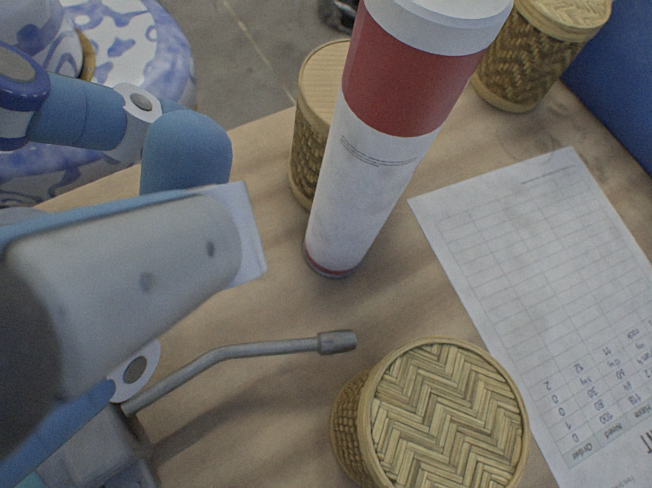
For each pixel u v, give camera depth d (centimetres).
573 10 35.7
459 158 41.2
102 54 44.7
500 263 37.2
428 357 21.7
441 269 36.1
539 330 35.2
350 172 21.2
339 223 25.9
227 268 6.5
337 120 19.9
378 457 19.5
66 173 41.1
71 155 40.6
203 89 154.3
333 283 34.1
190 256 5.5
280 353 28.0
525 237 38.6
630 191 43.1
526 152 42.8
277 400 30.0
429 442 20.1
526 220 39.4
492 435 20.6
